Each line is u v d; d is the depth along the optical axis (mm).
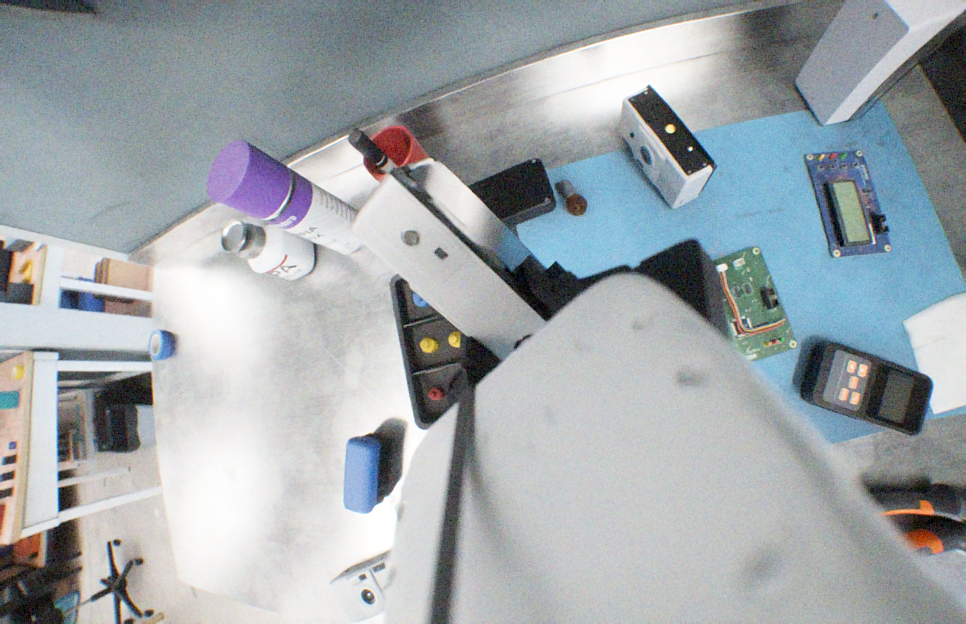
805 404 285
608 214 362
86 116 271
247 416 482
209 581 481
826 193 294
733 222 324
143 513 1875
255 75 304
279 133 395
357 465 365
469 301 145
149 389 1833
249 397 484
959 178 257
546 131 396
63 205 380
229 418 494
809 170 302
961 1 181
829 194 289
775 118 319
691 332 56
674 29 311
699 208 335
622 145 368
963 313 244
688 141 287
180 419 535
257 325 495
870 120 286
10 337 878
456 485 67
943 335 248
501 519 56
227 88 308
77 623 2074
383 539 395
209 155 396
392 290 405
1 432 970
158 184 415
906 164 272
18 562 2107
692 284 82
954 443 237
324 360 449
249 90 320
